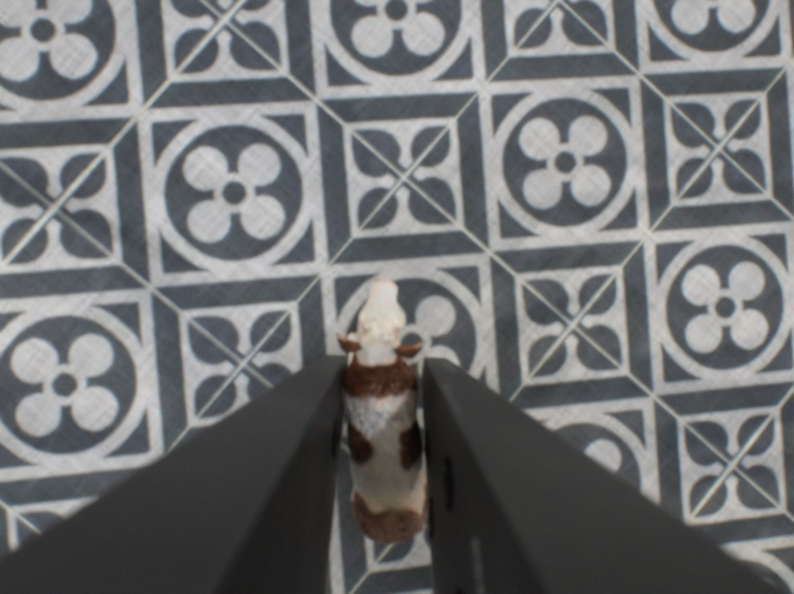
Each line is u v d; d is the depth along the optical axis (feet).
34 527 0.402
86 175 0.403
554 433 0.180
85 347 0.404
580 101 0.436
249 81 0.413
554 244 0.435
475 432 0.177
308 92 0.417
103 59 0.404
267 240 0.415
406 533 0.300
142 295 0.408
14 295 0.400
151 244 0.408
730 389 0.449
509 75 0.431
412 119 0.424
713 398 0.448
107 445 0.406
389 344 0.284
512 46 0.431
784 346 0.453
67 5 0.401
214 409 0.413
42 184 0.401
